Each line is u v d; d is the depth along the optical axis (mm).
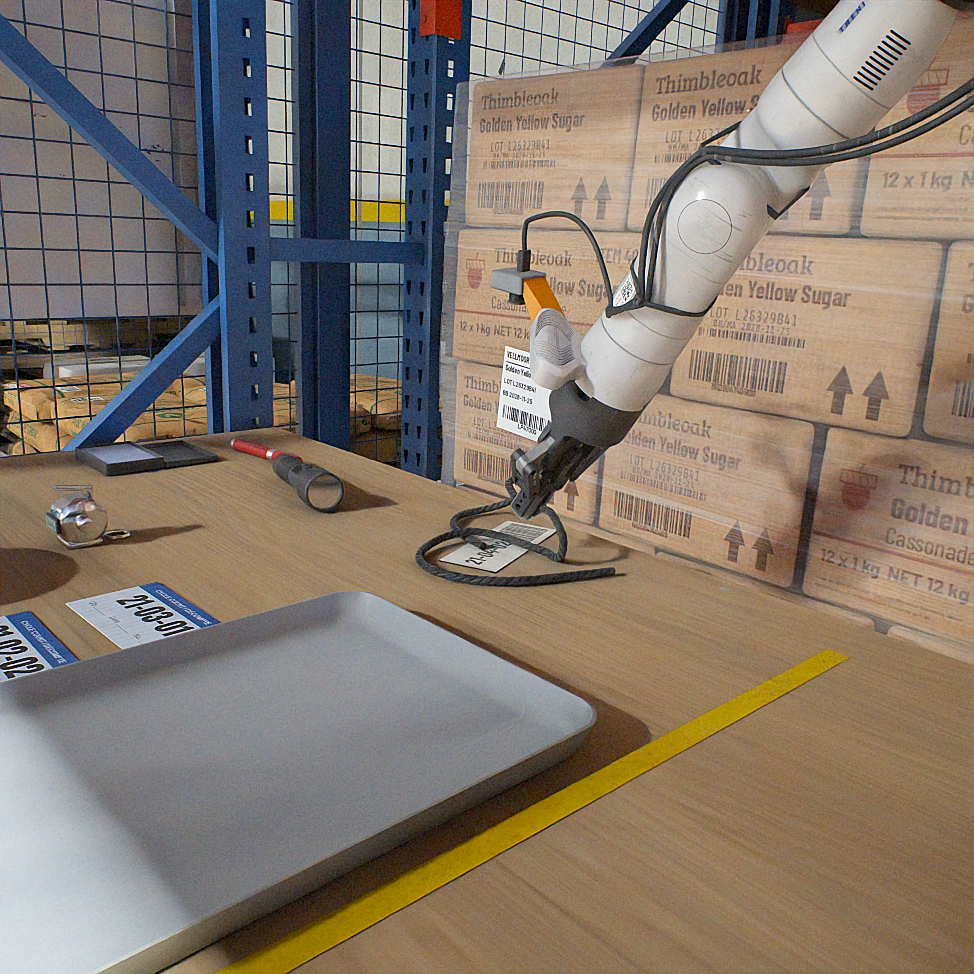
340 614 703
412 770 512
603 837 466
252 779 497
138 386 1285
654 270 650
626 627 724
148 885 414
